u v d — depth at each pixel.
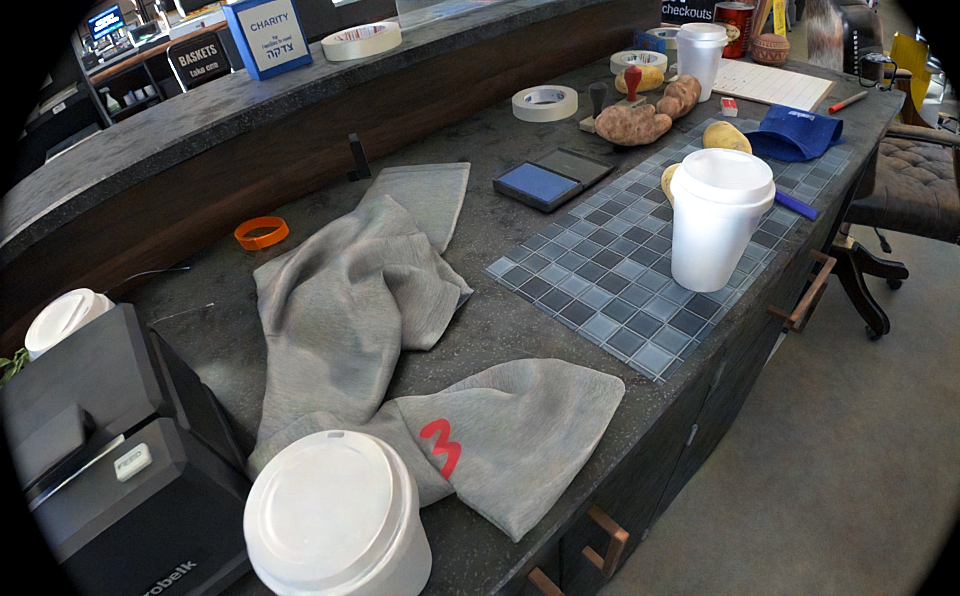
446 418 0.340
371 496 0.206
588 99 0.838
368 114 0.708
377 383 0.391
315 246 0.499
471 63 0.792
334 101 0.659
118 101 3.739
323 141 0.679
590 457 0.339
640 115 0.641
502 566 0.291
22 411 0.249
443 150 0.747
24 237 0.409
